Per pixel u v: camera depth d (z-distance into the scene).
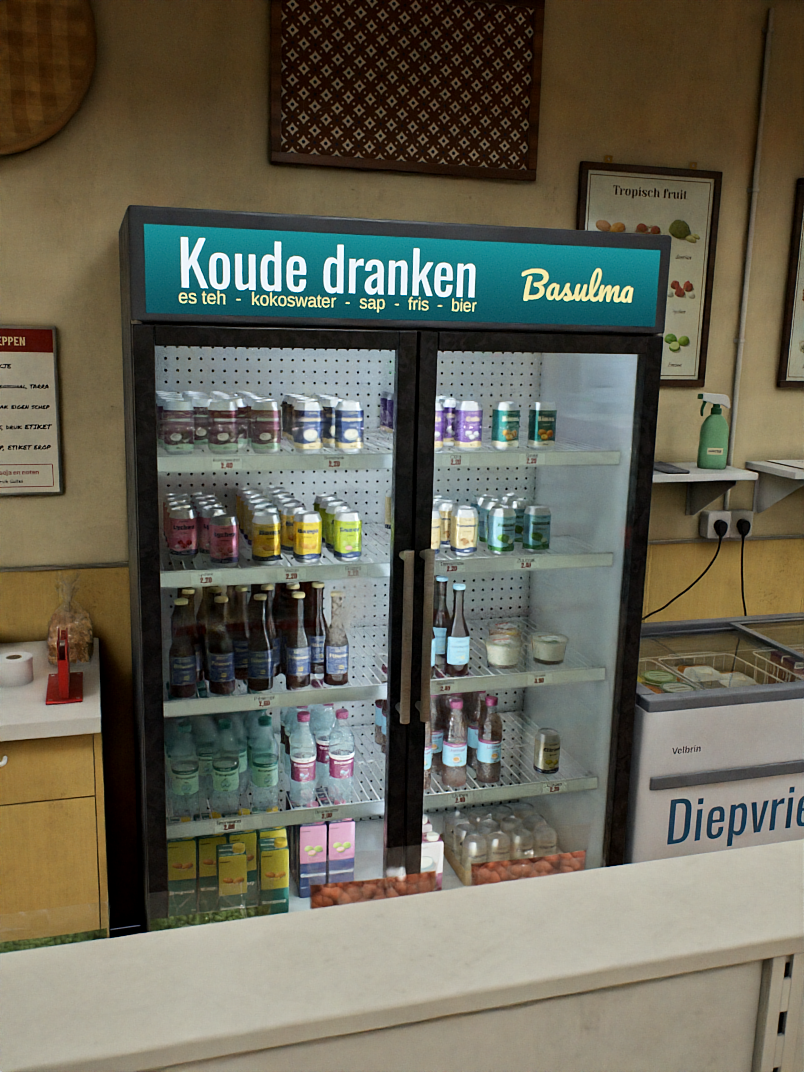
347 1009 0.680
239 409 2.316
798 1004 0.797
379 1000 0.690
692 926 0.785
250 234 2.050
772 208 3.144
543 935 0.769
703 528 3.279
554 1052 0.750
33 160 2.529
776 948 0.774
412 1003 0.690
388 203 2.802
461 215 2.868
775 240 3.170
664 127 2.988
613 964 0.736
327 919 0.782
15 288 2.576
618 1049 0.767
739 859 0.887
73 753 2.280
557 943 0.759
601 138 2.939
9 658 2.457
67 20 2.475
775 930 0.783
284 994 0.694
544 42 2.835
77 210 2.581
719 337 3.183
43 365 2.619
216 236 2.032
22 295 2.584
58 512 2.719
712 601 3.374
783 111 3.087
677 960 0.749
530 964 0.733
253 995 0.692
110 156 2.577
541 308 2.261
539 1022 0.740
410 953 0.742
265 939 0.755
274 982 0.706
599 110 2.921
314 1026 0.671
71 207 2.575
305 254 2.089
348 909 0.796
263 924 0.773
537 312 2.260
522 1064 0.744
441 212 2.850
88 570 2.769
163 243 2.006
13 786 2.256
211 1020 0.666
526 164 2.874
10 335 2.582
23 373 2.609
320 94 2.676
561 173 2.927
